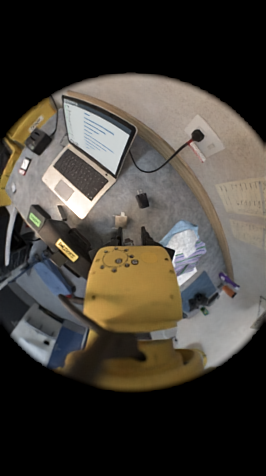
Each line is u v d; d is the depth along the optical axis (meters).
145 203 0.318
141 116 0.187
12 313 0.704
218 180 0.215
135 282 0.074
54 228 0.193
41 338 0.897
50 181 0.279
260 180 0.082
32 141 0.166
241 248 0.301
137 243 0.403
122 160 0.218
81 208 0.329
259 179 0.084
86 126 0.149
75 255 0.212
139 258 0.102
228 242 0.389
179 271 0.468
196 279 0.522
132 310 0.052
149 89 0.076
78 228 0.360
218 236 0.423
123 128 0.128
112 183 0.319
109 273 0.084
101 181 0.312
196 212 0.396
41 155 0.241
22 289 1.387
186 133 0.162
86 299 0.061
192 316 0.744
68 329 1.567
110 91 0.106
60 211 0.310
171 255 0.128
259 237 0.166
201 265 0.493
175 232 0.389
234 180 0.159
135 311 0.052
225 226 0.340
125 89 0.092
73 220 0.349
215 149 0.136
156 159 0.318
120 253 0.111
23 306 1.101
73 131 0.178
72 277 1.426
